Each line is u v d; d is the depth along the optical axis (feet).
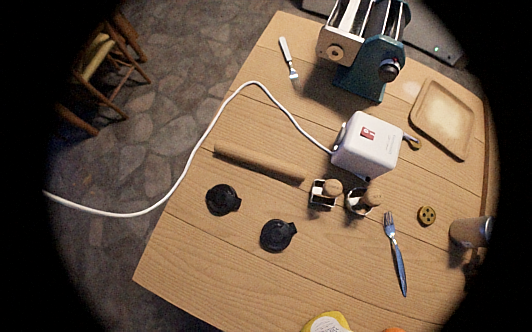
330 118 1.633
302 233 1.417
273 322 1.275
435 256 1.366
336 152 1.381
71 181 4.189
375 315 1.277
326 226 1.428
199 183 1.504
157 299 3.624
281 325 1.270
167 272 1.350
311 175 1.518
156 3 5.609
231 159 1.550
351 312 1.286
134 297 3.625
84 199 4.089
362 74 1.449
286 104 1.664
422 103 1.662
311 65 1.762
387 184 1.501
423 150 1.569
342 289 1.325
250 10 5.407
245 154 1.450
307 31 1.867
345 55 1.379
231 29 5.219
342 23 1.268
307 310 1.294
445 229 1.413
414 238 1.403
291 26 1.883
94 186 4.163
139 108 4.627
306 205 1.464
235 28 5.221
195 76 4.829
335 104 1.665
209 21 5.306
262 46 1.816
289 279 1.344
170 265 1.362
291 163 1.541
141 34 5.251
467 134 1.586
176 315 3.557
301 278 1.345
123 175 4.224
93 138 4.449
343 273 1.351
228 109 1.654
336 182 1.212
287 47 1.767
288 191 1.489
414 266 1.353
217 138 1.591
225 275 1.350
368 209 1.431
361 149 1.213
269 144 1.579
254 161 1.450
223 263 1.369
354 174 1.520
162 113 4.584
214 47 5.054
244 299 1.312
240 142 1.583
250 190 1.491
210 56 4.982
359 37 1.237
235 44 5.071
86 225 3.951
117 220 3.988
